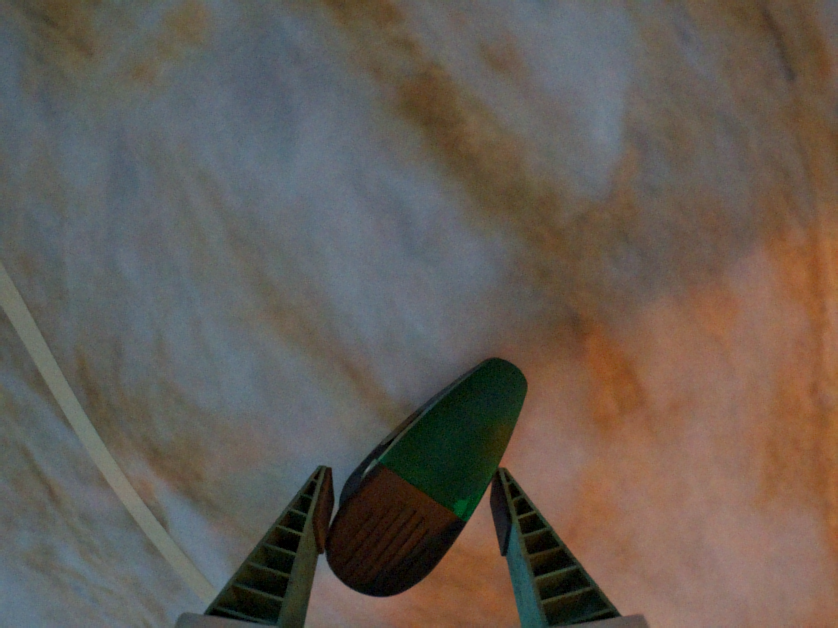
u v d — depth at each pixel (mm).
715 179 166
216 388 191
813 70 156
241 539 201
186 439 196
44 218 189
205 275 186
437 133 173
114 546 211
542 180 172
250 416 192
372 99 173
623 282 175
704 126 164
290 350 187
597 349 178
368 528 149
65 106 181
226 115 177
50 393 201
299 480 194
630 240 172
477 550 193
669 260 172
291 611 102
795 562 184
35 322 196
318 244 181
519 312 179
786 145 161
